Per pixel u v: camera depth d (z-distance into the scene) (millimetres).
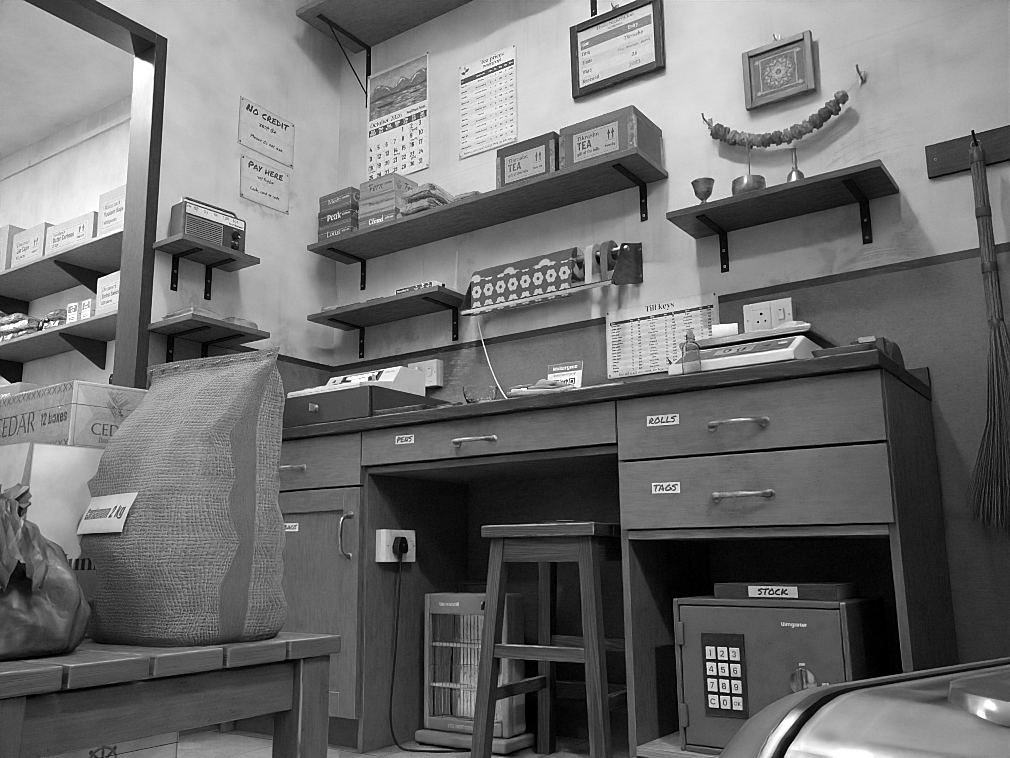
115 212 3704
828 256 2239
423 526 2578
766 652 1749
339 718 2397
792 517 1723
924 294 2096
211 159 2885
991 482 1883
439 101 3109
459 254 2951
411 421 2296
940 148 2112
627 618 1912
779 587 1806
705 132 2490
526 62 2906
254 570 946
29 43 3899
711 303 2397
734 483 1799
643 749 1849
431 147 3099
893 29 2233
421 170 3110
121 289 2669
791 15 2395
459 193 2991
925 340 2080
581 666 2453
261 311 2978
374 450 2388
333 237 3060
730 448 1815
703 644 1819
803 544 2158
